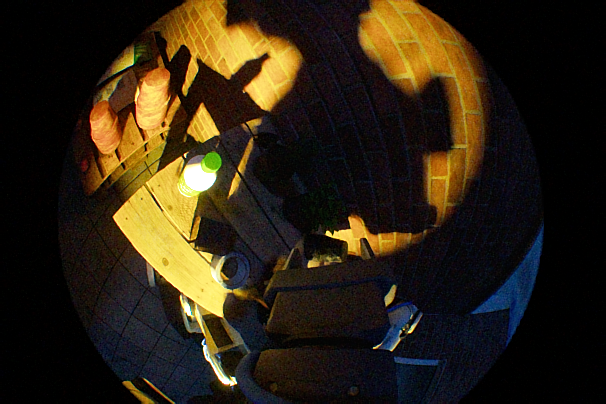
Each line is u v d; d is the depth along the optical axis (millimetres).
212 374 806
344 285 103
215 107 586
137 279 558
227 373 293
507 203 166
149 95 252
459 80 109
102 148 188
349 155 495
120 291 407
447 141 266
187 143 874
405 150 375
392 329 208
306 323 80
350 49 227
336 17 142
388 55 191
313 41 241
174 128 638
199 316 428
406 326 295
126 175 508
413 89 231
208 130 735
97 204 312
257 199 498
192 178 211
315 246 662
